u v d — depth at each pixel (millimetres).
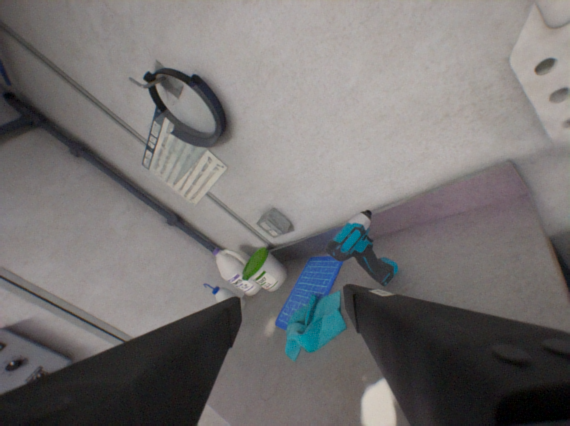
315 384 565
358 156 622
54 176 1097
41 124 1086
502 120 448
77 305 1004
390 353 63
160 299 1186
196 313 86
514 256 437
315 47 484
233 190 957
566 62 325
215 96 652
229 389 801
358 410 455
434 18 388
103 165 1177
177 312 1211
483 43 386
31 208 1018
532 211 468
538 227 441
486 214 536
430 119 494
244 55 553
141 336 65
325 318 671
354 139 593
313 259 970
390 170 615
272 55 528
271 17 477
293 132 649
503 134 463
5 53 907
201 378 66
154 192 1255
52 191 1076
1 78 1046
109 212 1178
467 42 393
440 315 56
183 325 71
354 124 566
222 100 667
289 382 628
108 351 55
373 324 75
